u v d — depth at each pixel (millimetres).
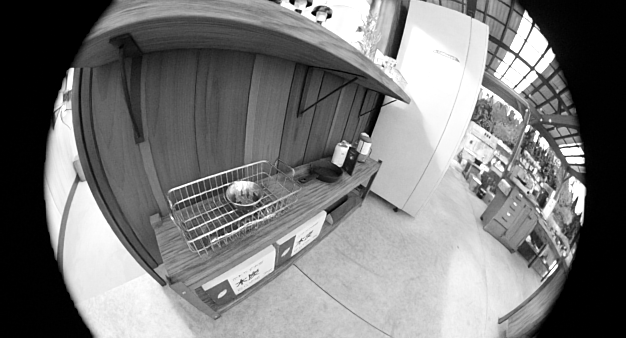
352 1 1375
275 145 664
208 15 86
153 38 91
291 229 534
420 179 1124
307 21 171
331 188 721
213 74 330
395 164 1227
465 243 1162
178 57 228
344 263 854
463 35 505
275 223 491
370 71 371
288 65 489
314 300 644
